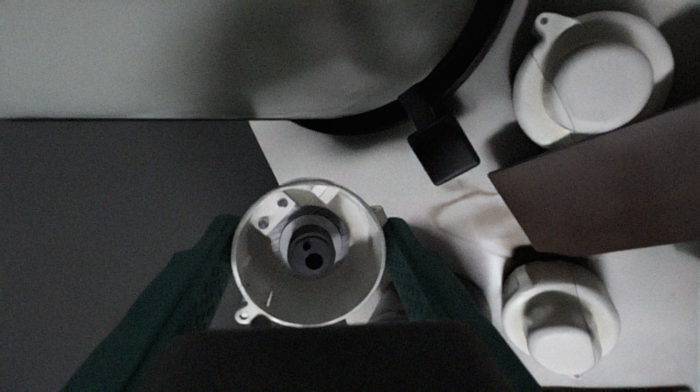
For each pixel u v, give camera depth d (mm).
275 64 67
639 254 166
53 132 183
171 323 71
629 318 179
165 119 92
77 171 187
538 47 133
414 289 100
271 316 120
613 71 111
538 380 216
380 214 130
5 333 144
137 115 69
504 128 171
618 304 179
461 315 82
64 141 186
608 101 114
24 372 145
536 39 152
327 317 128
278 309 128
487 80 167
